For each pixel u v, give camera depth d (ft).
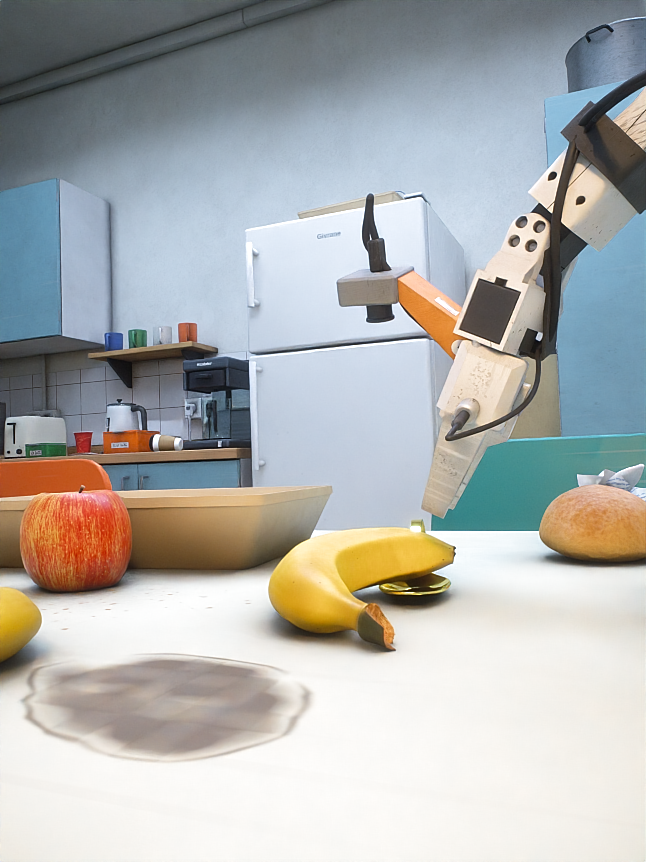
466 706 0.754
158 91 10.623
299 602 1.069
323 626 1.059
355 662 0.937
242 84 10.050
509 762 0.611
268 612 1.282
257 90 9.950
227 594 1.482
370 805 0.543
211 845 0.493
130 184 10.775
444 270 7.555
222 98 10.174
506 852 0.471
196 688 0.843
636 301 6.497
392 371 6.879
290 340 7.324
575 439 3.065
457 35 8.843
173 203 10.452
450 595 1.384
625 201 1.170
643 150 1.072
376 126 9.231
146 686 0.858
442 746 0.650
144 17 10.046
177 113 10.474
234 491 2.460
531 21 8.492
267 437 7.394
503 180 8.564
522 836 0.490
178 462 7.852
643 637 1.014
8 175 11.776
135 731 0.711
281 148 9.772
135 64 10.808
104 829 0.520
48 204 9.899
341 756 0.636
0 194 10.267
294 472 7.259
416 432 6.766
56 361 11.242
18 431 9.923
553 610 1.214
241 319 9.937
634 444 2.972
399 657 0.954
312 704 0.778
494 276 1.194
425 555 1.396
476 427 1.216
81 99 11.207
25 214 10.063
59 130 11.367
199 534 1.820
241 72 10.063
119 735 0.701
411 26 9.085
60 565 1.532
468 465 1.254
